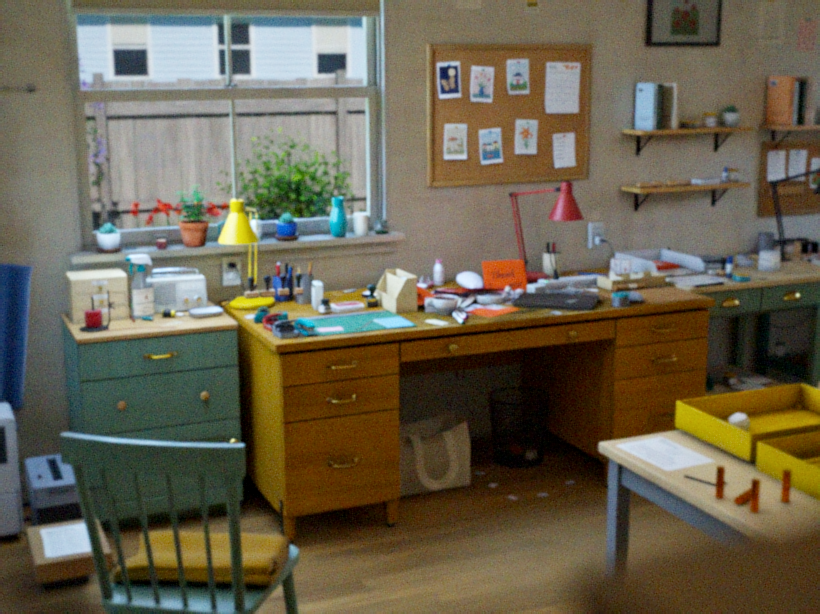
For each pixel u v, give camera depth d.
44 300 4.408
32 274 4.372
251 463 4.445
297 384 3.988
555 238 5.251
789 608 0.285
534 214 5.184
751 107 5.547
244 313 4.402
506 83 4.995
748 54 5.482
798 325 5.919
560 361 4.892
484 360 5.108
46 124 4.292
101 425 4.108
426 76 4.855
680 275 5.131
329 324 4.197
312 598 3.710
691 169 5.476
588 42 5.130
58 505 3.727
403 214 4.931
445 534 4.205
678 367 4.625
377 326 4.162
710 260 5.318
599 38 5.148
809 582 0.299
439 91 4.873
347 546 4.106
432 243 5.011
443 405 5.183
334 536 4.193
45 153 4.309
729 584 0.299
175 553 2.891
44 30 4.228
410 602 3.678
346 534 4.210
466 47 4.883
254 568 2.749
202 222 4.580
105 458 2.553
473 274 4.885
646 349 4.546
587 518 4.345
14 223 4.312
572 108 5.143
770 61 5.540
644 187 5.239
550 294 4.650
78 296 4.229
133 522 4.285
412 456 4.563
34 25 4.211
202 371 4.219
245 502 4.520
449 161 4.957
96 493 4.147
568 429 4.878
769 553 0.317
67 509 3.741
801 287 5.081
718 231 5.607
